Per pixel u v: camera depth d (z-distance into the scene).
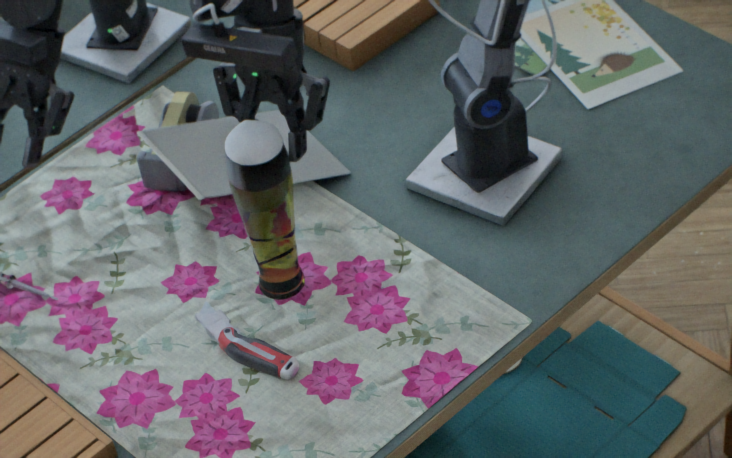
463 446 2.685
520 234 2.173
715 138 2.244
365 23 2.411
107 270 2.215
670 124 2.270
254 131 1.977
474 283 2.127
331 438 2.000
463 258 2.158
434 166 2.243
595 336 2.794
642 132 2.266
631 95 2.315
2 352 2.110
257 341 2.079
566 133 2.281
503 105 2.120
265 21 1.924
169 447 2.020
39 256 2.248
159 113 2.399
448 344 2.070
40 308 2.187
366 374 2.055
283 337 2.107
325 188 2.266
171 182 2.279
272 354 2.065
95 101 2.436
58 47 2.106
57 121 2.133
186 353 2.109
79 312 2.174
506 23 2.051
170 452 2.015
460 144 2.188
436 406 2.014
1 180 2.353
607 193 2.201
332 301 2.135
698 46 2.365
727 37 3.538
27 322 2.175
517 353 2.066
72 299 2.190
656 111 2.289
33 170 2.358
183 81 2.440
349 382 2.050
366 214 2.226
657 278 3.134
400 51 2.426
